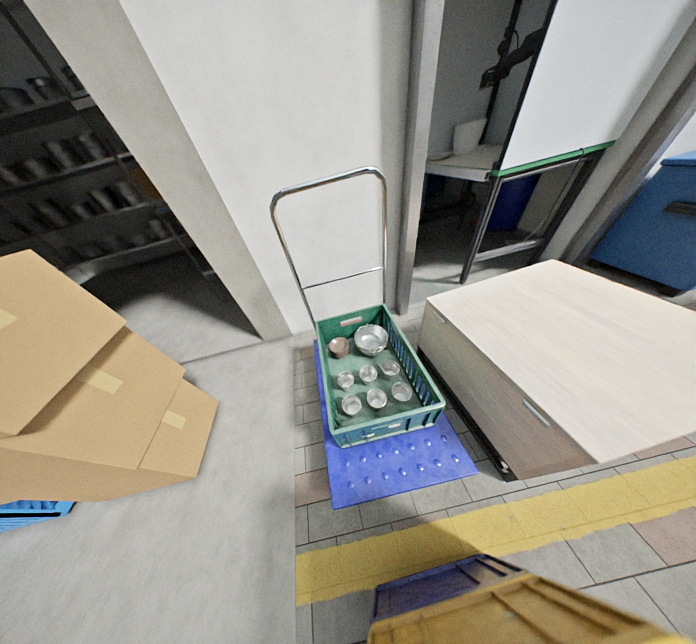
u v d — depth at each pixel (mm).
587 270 1296
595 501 595
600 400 436
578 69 743
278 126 678
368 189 856
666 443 654
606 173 1043
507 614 301
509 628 273
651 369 459
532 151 907
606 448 379
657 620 453
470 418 818
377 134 737
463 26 1195
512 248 1284
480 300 728
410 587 479
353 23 563
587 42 699
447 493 671
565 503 604
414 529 627
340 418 752
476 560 543
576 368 493
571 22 662
